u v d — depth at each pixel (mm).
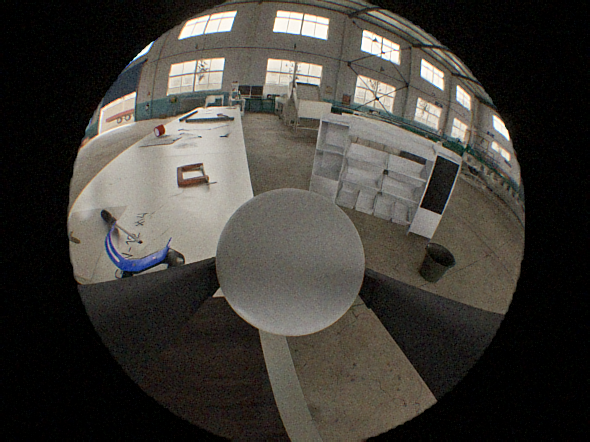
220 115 2675
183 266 64
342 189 2474
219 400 203
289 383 251
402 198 1984
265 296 75
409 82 12120
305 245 84
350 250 86
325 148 2089
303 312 75
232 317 338
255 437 150
